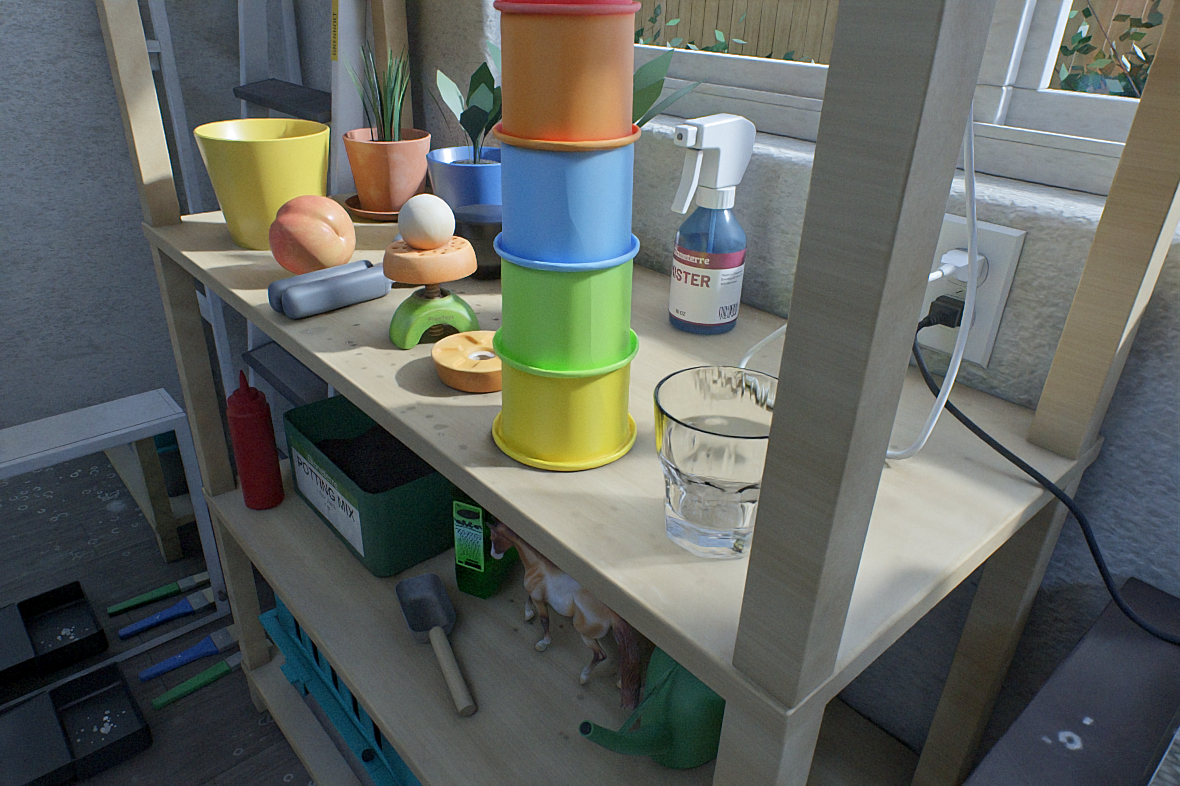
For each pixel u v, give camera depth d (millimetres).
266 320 738
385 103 989
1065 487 569
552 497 496
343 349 680
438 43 1095
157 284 1624
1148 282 508
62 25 1369
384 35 1081
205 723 1344
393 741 810
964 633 664
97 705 1365
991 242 612
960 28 237
